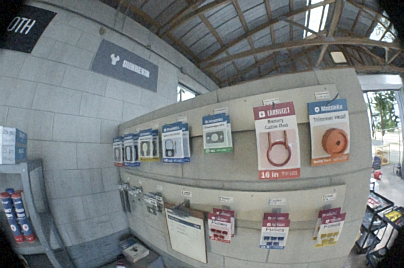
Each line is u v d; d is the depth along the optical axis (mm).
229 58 2197
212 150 406
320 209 255
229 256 412
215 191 464
